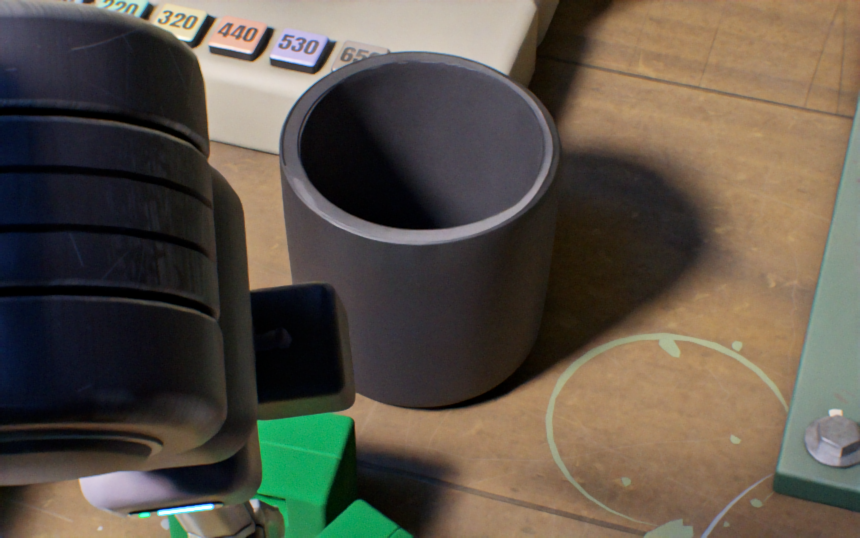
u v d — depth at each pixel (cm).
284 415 37.6
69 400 24.0
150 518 60.1
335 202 64.4
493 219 56.8
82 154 24.9
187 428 25.8
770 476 61.4
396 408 63.2
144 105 25.7
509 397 63.6
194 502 36.7
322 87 60.8
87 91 25.1
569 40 76.3
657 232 68.9
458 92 62.4
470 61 61.6
